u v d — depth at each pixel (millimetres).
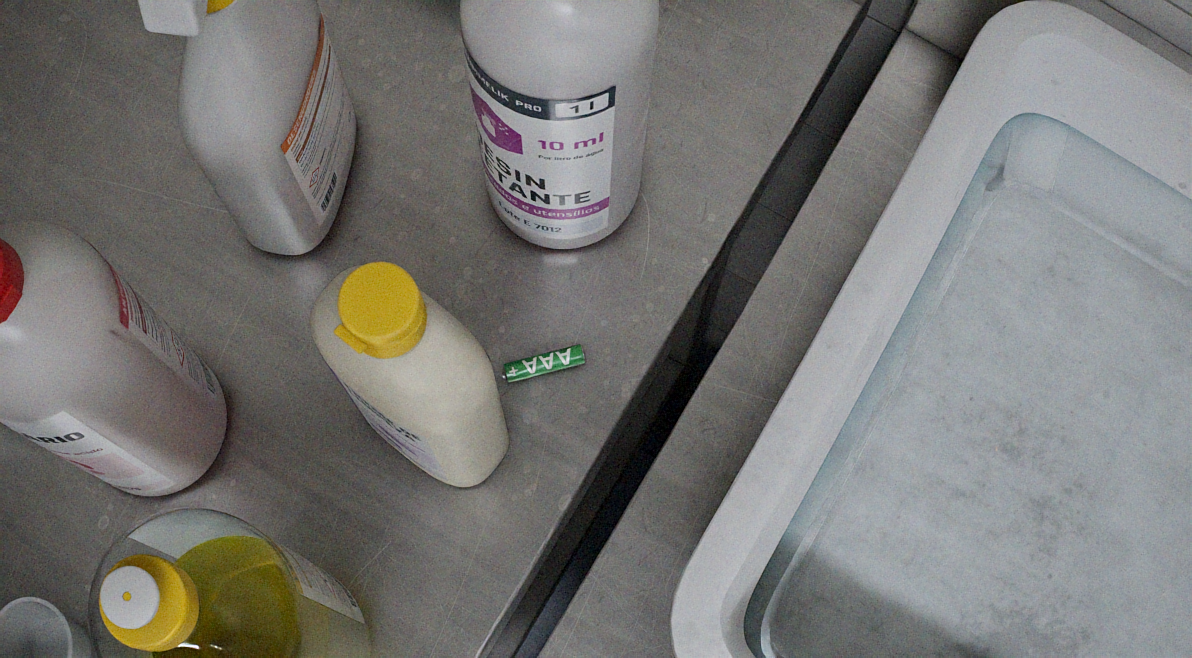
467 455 630
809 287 745
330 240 746
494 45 545
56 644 682
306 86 628
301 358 728
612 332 735
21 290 479
